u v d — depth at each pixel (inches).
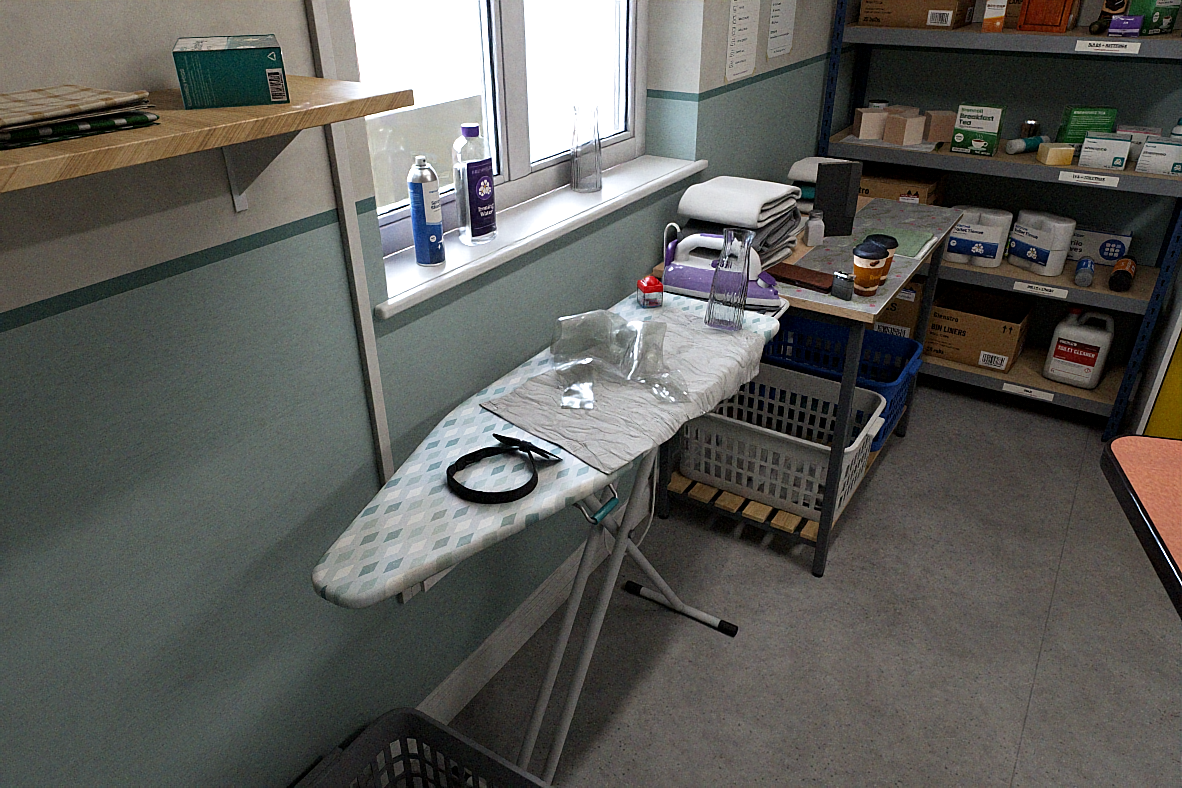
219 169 44.11
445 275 61.02
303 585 57.35
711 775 72.20
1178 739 75.26
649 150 94.50
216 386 47.37
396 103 39.91
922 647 85.05
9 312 37.32
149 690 48.86
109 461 43.11
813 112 120.73
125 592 45.86
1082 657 83.80
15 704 42.25
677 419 56.51
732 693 80.00
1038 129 119.27
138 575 46.27
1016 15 111.12
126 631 46.54
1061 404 120.51
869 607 90.16
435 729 64.30
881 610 89.75
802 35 109.38
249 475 50.98
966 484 110.31
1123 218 120.95
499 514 47.24
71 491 41.82
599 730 76.36
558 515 86.22
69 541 42.41
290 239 49.07
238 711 55.26
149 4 39.01
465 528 46.13
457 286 63.05
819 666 82.90
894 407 107.98
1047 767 72.77
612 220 80.10
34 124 28.96
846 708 78.38
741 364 64.06
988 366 126.33
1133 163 110.40
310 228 50.09
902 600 91.09
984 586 92.98
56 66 36.41
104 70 38.09
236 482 50.28
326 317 52.92
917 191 121.18
